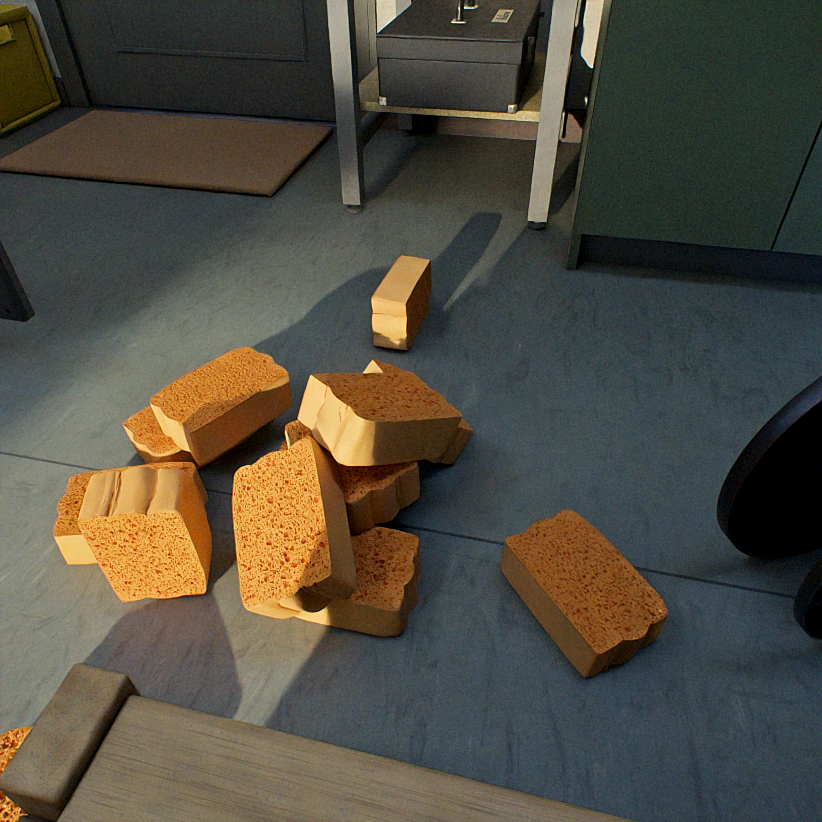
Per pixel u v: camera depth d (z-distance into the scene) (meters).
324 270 1.237
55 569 0.736
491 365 1.008
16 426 0.917
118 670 0.645
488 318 1.107
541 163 1.257
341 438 0.635
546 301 1.145
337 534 0.611
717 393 0.951
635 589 0.643
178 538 0.633
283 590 0.582
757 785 0.561
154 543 0.635
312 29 1.714
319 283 1.201
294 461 0.642
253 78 1.834
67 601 0.705
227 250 1.302
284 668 0.644
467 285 1.189
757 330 1.069
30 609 0.698
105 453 0.874
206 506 0.802
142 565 0.658
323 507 0.604
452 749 0.585
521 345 1.047
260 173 1.562
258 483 0.646
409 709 0.613
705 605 0.691
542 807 0.178
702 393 0.952
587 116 1.356
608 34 0.951
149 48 1.847
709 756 0.579
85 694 0.200
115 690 0.201
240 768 0.187
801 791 0.557
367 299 1.157
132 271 1.243
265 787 0.183
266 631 0.675
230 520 0.785
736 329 1.072
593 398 0.946
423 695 0.622
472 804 0.179
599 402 0.939
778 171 1.017
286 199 1.482
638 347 1.039
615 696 0.620
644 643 0.647
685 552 0.742
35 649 0.663
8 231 1.376
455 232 1.348
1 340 1.076
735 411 0.921
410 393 0.714
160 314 1.129
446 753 0.583
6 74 1.791
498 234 1.339
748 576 0.717
